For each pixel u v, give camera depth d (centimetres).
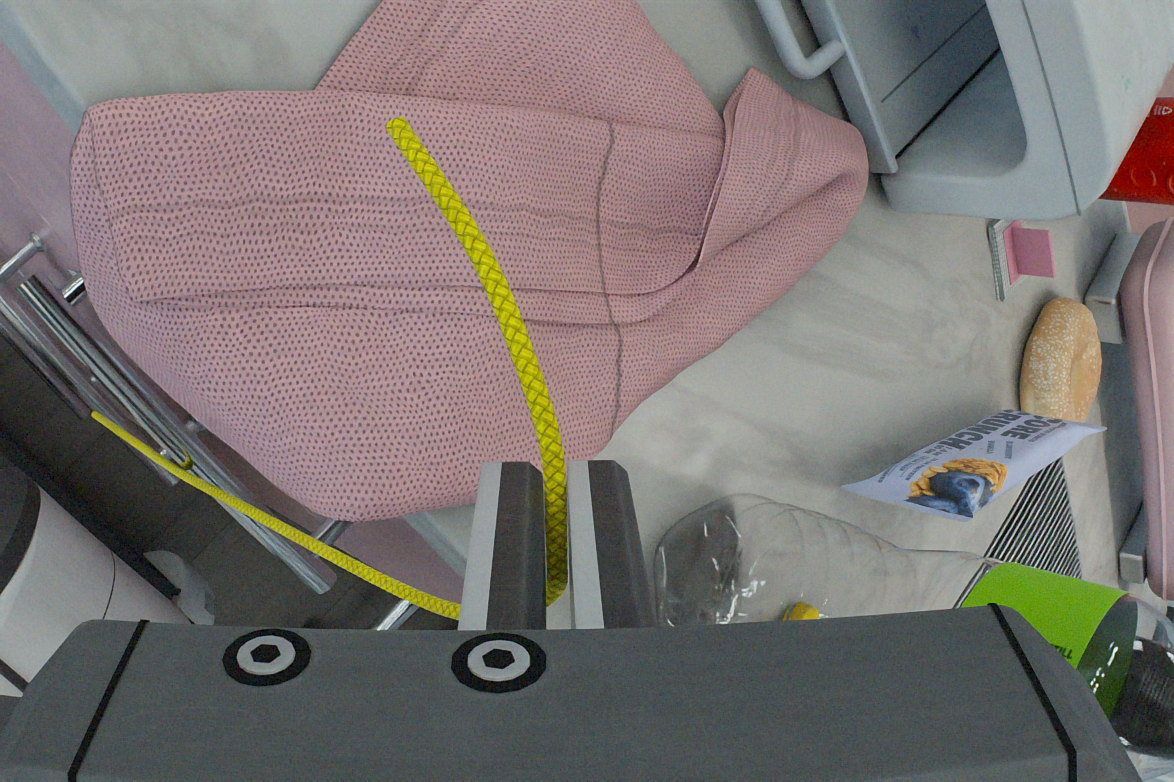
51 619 34.5
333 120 21.6
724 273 31.2
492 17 24.3
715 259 31.0
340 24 22.4
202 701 7.8
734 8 31.2
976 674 8.1
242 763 7.1
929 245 41.7
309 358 22.7
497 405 24.9
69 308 26.3
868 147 36.0
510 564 11.9
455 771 7.2
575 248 26.5
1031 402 49.9
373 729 7.6
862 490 39.3
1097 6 27.0
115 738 7.2
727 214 29.0
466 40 24.2
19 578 33.9
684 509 33.8
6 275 38.9
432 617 123.2
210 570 102.0
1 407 83.9
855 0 34.2
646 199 28.8
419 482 23.5
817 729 7.6
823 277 36.8
